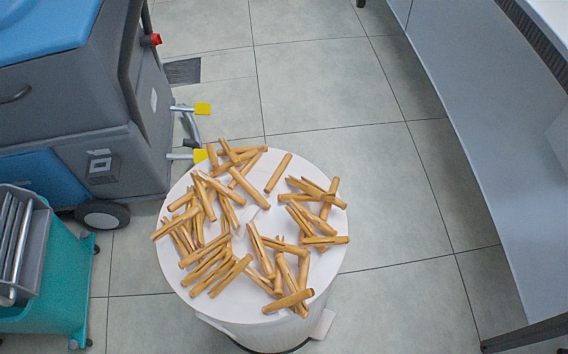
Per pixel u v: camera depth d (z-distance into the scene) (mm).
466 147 1103
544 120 1155
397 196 1284
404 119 1480
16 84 706
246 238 579
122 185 1077
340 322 1060
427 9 1536
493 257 1134
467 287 1087
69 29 662
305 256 521
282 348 928
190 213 560
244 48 1770
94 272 1173
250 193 603
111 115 849
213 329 1064
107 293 1132
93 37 704
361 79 1615
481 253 1146
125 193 1118
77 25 667
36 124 824
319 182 641
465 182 1301
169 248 585
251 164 647
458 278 1106
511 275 1093
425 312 1056
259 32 1839
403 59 1686
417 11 1526
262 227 588
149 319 1084
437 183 1305
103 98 799
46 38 654
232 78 1652
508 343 828
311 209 606
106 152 932
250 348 966
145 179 1065
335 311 1079
